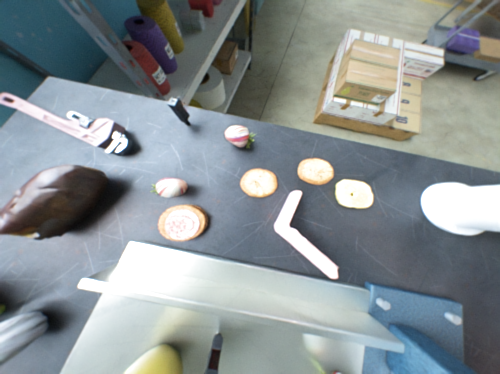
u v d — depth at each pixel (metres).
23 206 0.135
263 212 0.200
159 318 0.155
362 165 0.227
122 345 0.147
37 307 0.160
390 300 0.172
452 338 0.166
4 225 0.130
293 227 0.198
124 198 0.194
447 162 0.237
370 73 0.851
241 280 0.168
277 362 0.151
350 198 0.205
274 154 0.223
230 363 0.149
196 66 0.594
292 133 0.234
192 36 0.633
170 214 0.179
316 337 0.159
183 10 0.595
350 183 0.210
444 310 0.173
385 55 0.895
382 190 0.219
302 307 0.152
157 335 0.151
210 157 0.215
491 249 0.206
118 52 0.302
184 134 0.222
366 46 0.906
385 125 1.070
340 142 0.235
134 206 0.192
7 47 0.374
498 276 0.198
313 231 0.198
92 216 0.186
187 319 0.156
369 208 0.210
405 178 0.226
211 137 0.223
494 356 0.174
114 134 0.194
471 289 0.191
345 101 0.947
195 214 0.182
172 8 0.668
